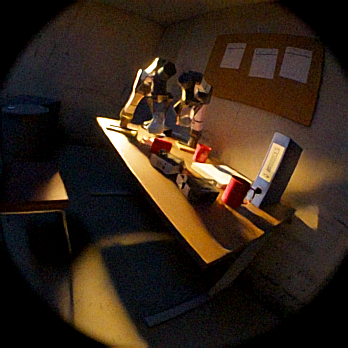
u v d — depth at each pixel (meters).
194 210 0.501
